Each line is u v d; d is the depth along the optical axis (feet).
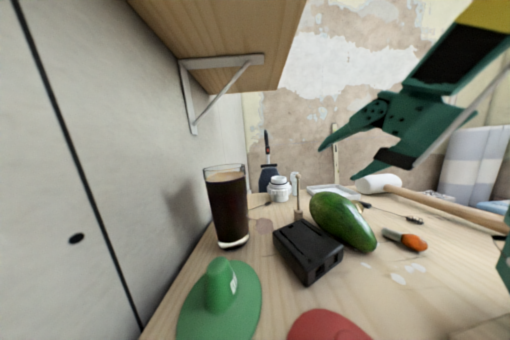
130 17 0.452
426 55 0.273
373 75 4.308
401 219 0.777
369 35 4.060
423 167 5.056
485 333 0.282
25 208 0.222
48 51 0.262
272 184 1.148
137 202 0.425
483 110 4.644
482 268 0.464
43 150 0.246
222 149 1.523
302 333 0.324
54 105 0.263
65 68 0.284
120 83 0.400
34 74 0.243
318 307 0.389
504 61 4.291
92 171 0.316
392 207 0.919
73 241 0.274
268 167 2.933
